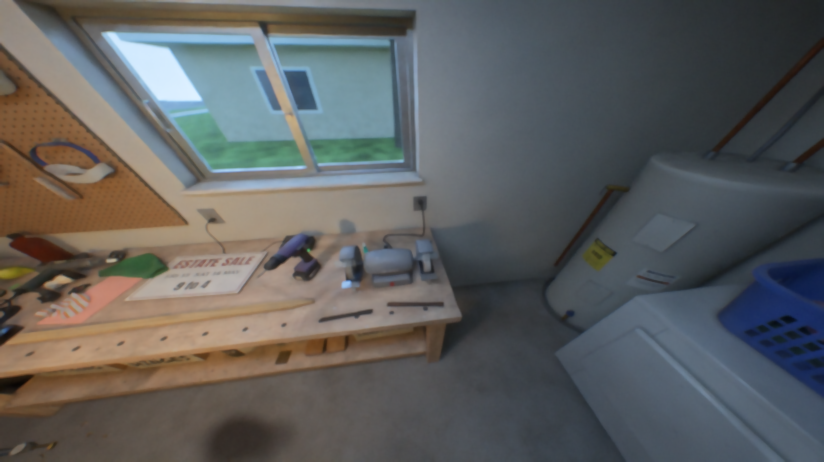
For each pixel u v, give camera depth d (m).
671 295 0.846
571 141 1.048
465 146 0.997
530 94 0.875
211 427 1.123
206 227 1.046
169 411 1.178
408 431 1.107
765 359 0.649
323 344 1.235
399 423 1.133
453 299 0.870
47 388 1.088
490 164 1.081
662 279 1.060
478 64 0.782
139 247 1.167
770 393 0.578
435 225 1.336
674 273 1.018
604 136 1.051
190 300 0.870
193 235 1.157
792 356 0.653
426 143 0.964
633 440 0.939
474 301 1.768
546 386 1.270
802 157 0.760
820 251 0.921
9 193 0.869
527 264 1.798
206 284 0.928
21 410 1.071
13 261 1.067
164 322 0.772
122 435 1.098
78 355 0.694
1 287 0.930
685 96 0.962
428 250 0.839
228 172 1.045
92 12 0.646
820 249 0.921
